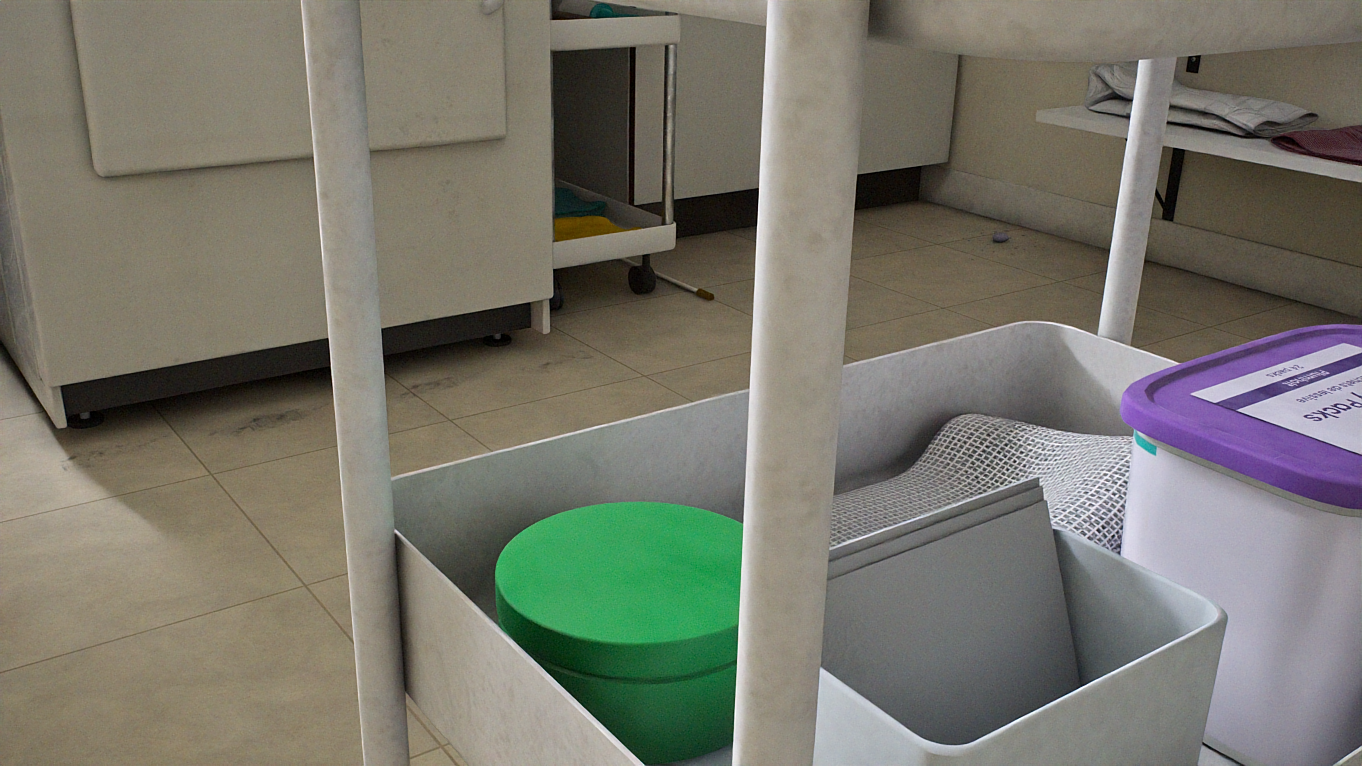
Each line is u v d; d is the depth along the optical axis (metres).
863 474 0.688
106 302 1.498
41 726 1.036
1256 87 2.230
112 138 1.419
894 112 2.673
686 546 0.506
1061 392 0.736
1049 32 0.202
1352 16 0.239
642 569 0.488
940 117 2.758
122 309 1.512
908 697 0.363
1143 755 0.350
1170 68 0.650
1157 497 0.470
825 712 0.327
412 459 1.534
